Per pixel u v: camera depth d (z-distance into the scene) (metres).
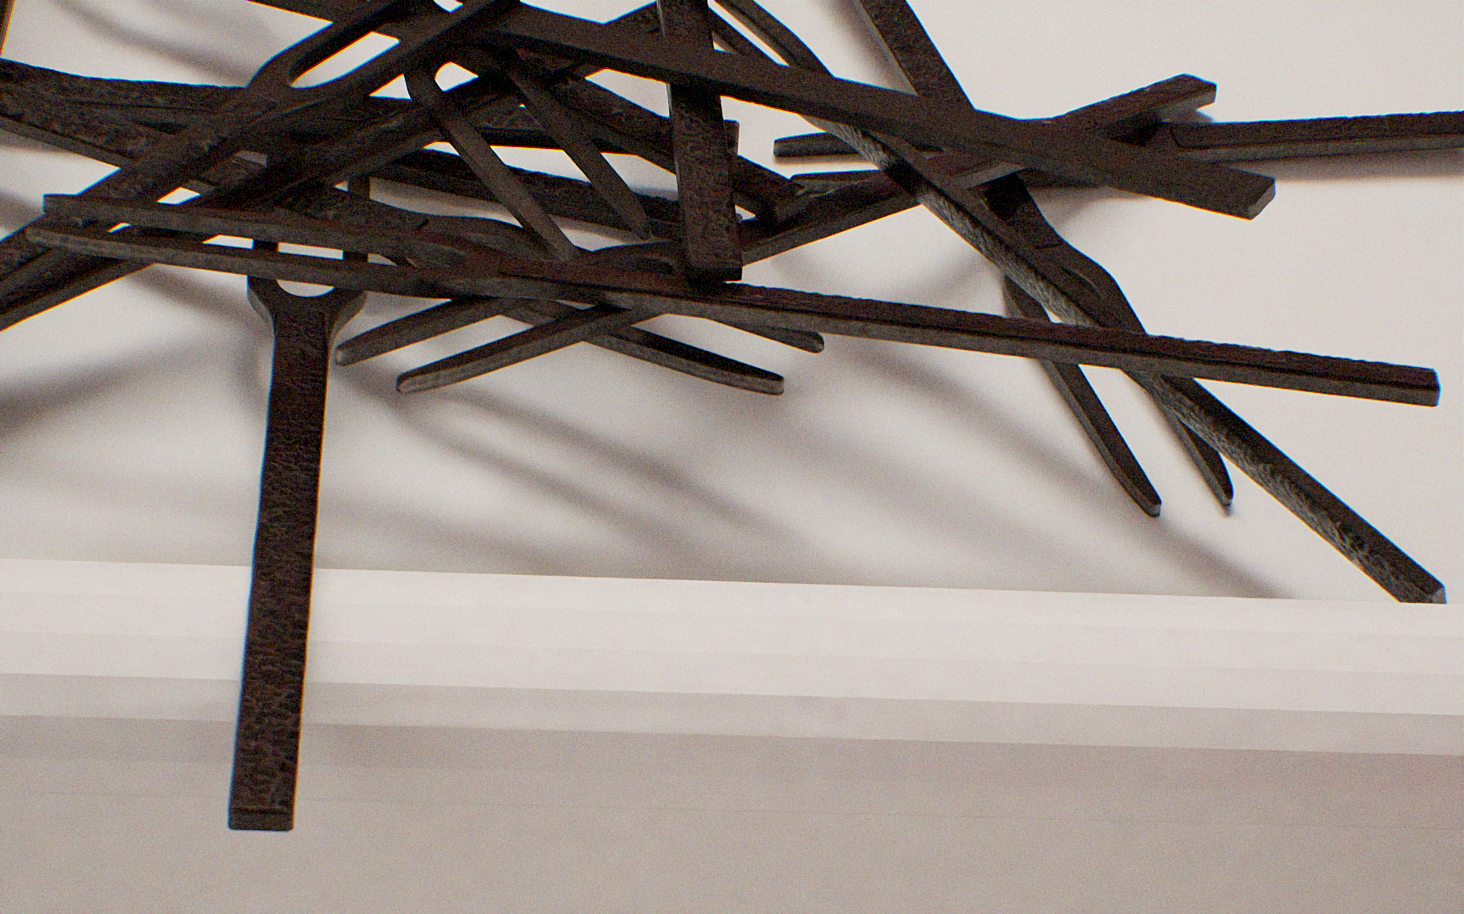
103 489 0.588
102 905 0.536
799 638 0.543
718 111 0.626
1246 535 0.603
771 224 0.621
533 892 0.540
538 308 0.601
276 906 0.538
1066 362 0.587
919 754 0.535
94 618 0.533
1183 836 0.541
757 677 0.537
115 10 0.700
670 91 0.630
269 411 0.577
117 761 0.524
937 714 0.537
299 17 0.704
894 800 0.535
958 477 0.609
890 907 0.545
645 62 0.631
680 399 0.619
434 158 0.663
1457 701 0.546
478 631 0.538
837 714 0.535
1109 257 0.663
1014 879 0.544
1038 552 0.595
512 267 0.587
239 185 0.624
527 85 0.639
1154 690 0.542
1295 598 0.592
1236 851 0.543
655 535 0.590
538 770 0.529
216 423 0.604
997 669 0.542
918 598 0.553
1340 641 0.553
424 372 0.560
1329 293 0.660
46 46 0.688
